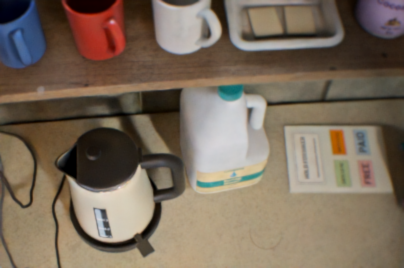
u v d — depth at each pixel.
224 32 0.789
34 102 1.152
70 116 1.204
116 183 0.876
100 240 1.041
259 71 0.755
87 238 1.057
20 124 1.203
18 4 0.778
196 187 1.070
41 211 1.112
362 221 1.033
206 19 0.700
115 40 0.714
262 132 1.012
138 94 1.137
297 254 1.021
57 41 0.813
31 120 1.214
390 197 1.046
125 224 0.983
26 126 1.198
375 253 1.005
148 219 1.031
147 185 0.972
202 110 0.933
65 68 0.791
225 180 1.038
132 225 0.997
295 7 0.784
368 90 1.128
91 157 0.874
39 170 1.151
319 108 1.143
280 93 1.138
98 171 0.883
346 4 0.791
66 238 1.083
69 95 0.787
